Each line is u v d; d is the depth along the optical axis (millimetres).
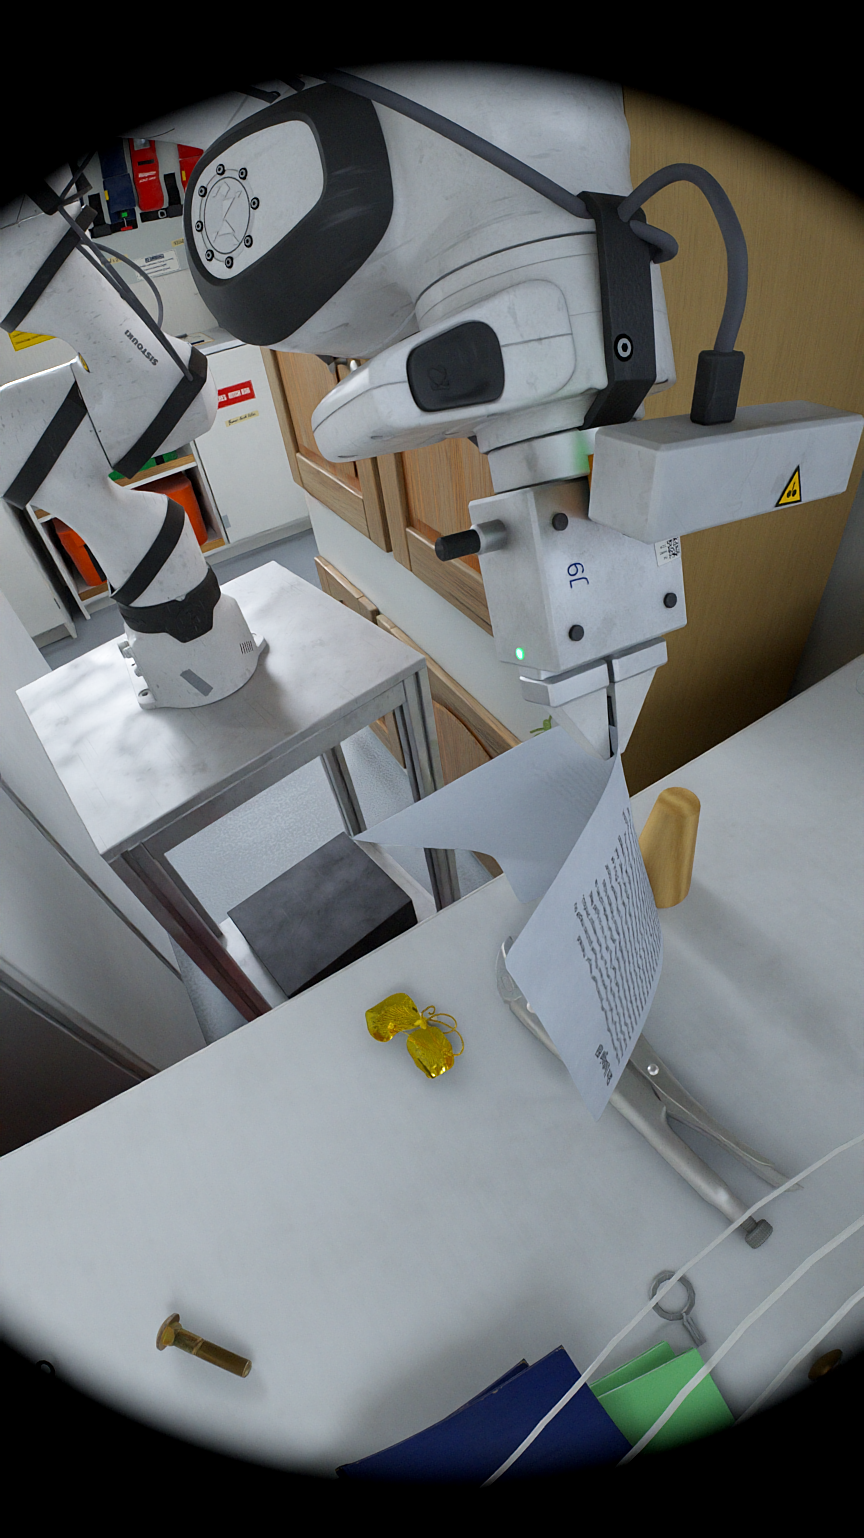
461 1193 357
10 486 544
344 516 1231
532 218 166
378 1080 408
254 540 2921
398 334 258
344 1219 353
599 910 267
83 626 2643
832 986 415
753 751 569
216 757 707
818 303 570
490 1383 289
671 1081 373
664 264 463
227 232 201
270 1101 405
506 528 225
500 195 166
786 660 1026
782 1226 323
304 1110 399
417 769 927
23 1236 351
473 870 1588
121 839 638
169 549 647
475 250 174
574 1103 386
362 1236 346
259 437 2578
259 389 2456
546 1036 401
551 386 182
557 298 172
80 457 553
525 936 223
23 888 734
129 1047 807
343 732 773
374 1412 282
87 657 883
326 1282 330
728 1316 296
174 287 2406
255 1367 300
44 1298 324
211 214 201
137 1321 317
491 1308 314
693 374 551
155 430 568
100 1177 377
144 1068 833
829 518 830
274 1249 344
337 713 747
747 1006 414
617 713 268
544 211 165
